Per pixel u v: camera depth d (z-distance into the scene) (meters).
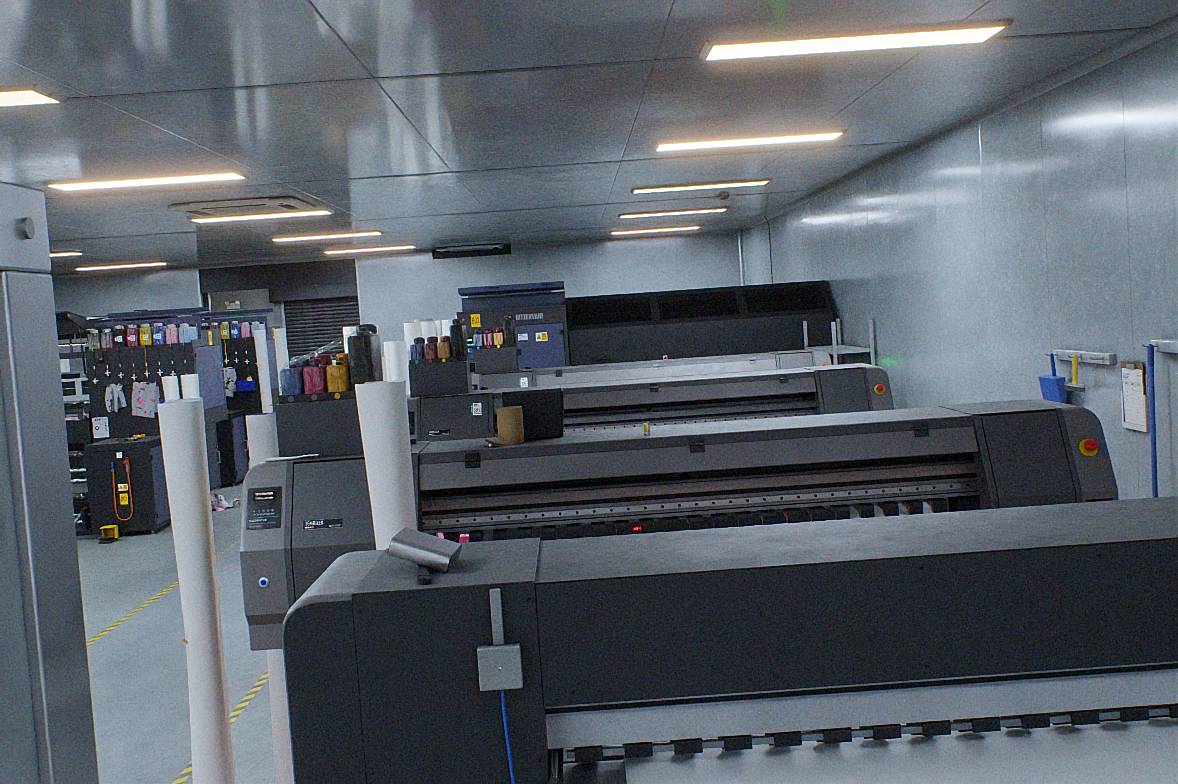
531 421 4.266
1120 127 5.633
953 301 8.257
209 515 4.479
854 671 2.018
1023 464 4.013
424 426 6.941
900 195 9.371
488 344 9.547
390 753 2.010
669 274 18.007
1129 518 2.193
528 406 4.258
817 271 12.674
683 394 7.007
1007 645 2.019
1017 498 3.970
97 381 11.986
